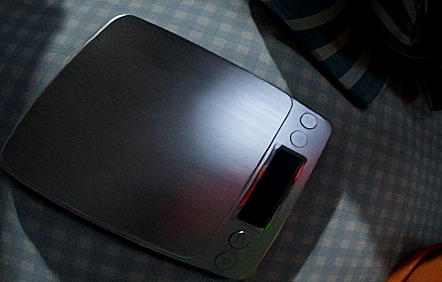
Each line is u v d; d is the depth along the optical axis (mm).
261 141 167
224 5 200
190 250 146
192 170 153
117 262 153
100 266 149
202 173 154
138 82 151
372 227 208
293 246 187
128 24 154
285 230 187
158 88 154
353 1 201
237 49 196
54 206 147
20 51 149
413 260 198
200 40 189
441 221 242
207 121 159
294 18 190
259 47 202
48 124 134
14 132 127
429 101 225
